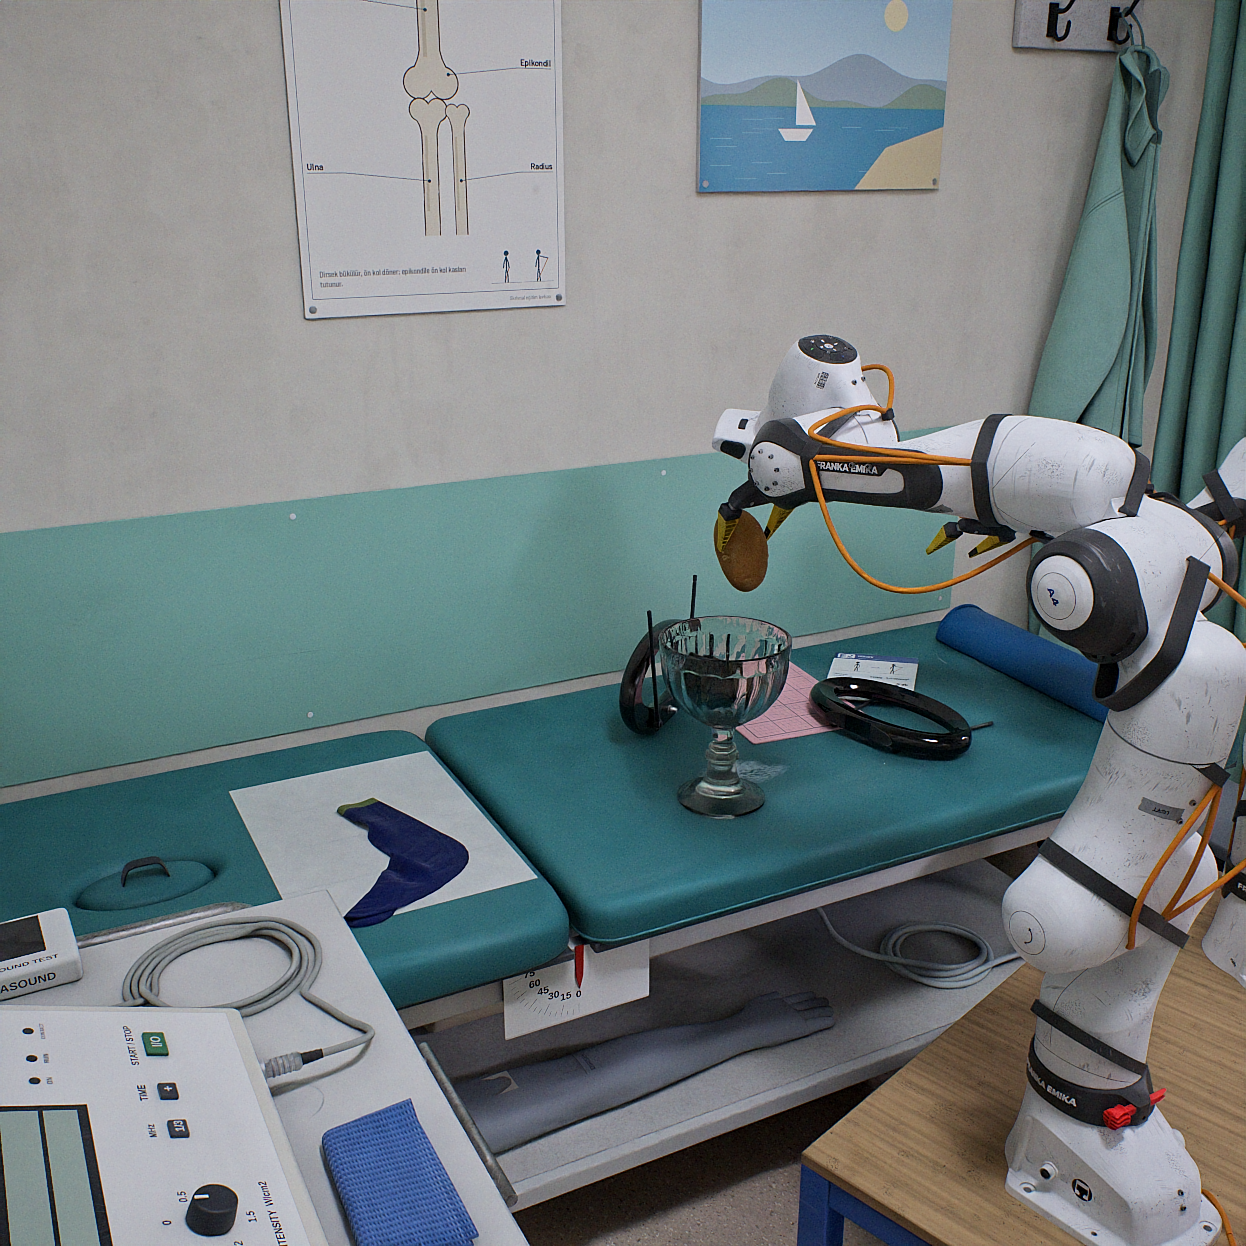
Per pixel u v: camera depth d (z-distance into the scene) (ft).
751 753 6.518
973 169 7.863
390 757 6.474
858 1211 4.574
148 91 5.721
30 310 5.764
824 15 7.062
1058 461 3.977
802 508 8.017
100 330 5.917
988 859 9.558
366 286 6.386
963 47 7.575
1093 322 8.093
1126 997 4.275
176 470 6.253
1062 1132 4.391
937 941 7.395
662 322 7.209
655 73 6.763
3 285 5.687
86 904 5.254
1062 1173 4.411
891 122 7.455
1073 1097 4.350
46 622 6.177
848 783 6.206
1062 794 6.262
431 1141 3.021
